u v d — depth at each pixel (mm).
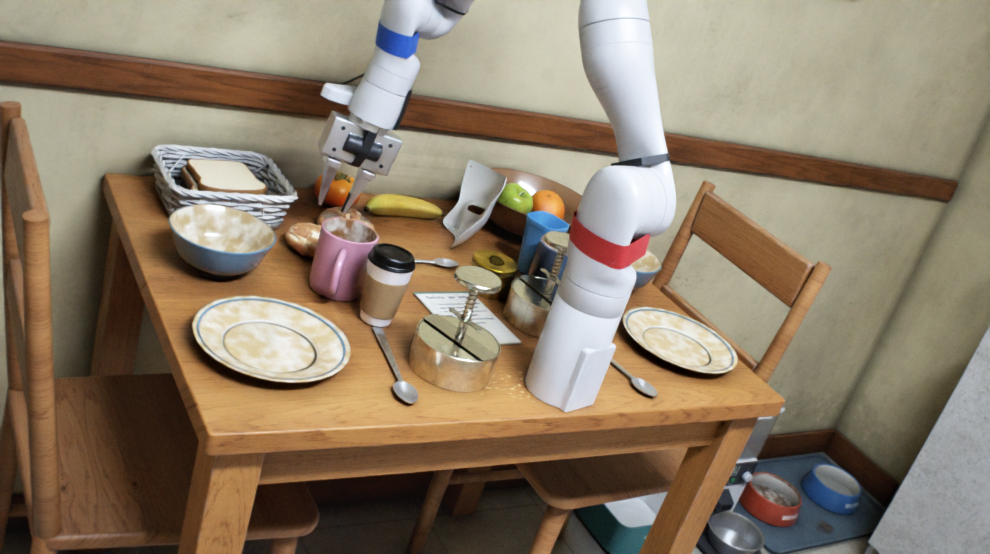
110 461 1387
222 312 1259
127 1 1445
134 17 1462
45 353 1098
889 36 2289
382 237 1656
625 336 1600
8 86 1419
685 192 2215
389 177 1825
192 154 1587
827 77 2254
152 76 1504
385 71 1415
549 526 1695
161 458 1429
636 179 1217
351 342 1322
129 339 1634
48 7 1393
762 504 2610
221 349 1191
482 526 2256
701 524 1669
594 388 1349
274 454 1167
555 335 1306
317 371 1208
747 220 1858
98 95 1493
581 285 1269
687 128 2122
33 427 1140
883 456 2907
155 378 1597
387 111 1434
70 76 1443
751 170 2261
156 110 1551
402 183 1845
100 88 1474
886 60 2325
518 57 1829
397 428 1185
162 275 1324
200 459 1145
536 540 1717
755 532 2470
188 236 1393
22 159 1160
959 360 2709
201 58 1545
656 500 2473
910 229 2725
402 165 1825
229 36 1549
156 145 1579
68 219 1567
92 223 1591
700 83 2075
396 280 1340
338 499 2155
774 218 2410
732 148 2195
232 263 1321
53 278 1603
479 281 1272
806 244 2524
